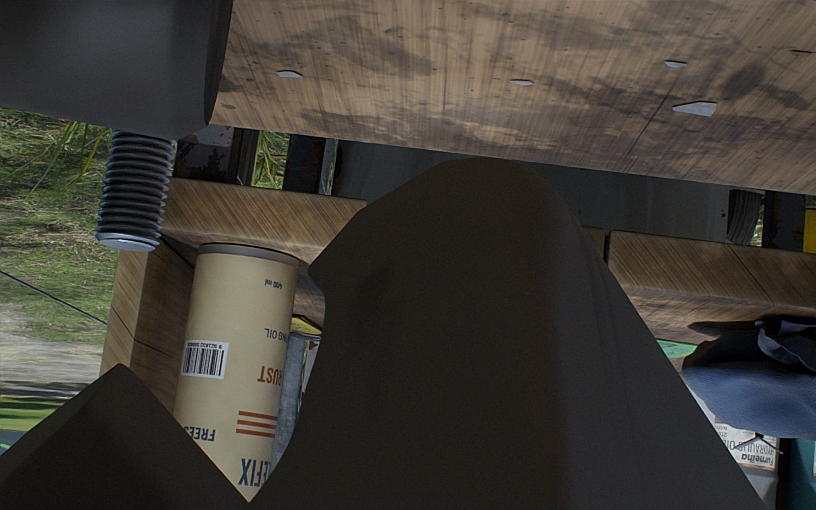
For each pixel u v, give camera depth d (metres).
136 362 0.710
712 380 0.764
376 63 0.365
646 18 0.305
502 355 0.063
